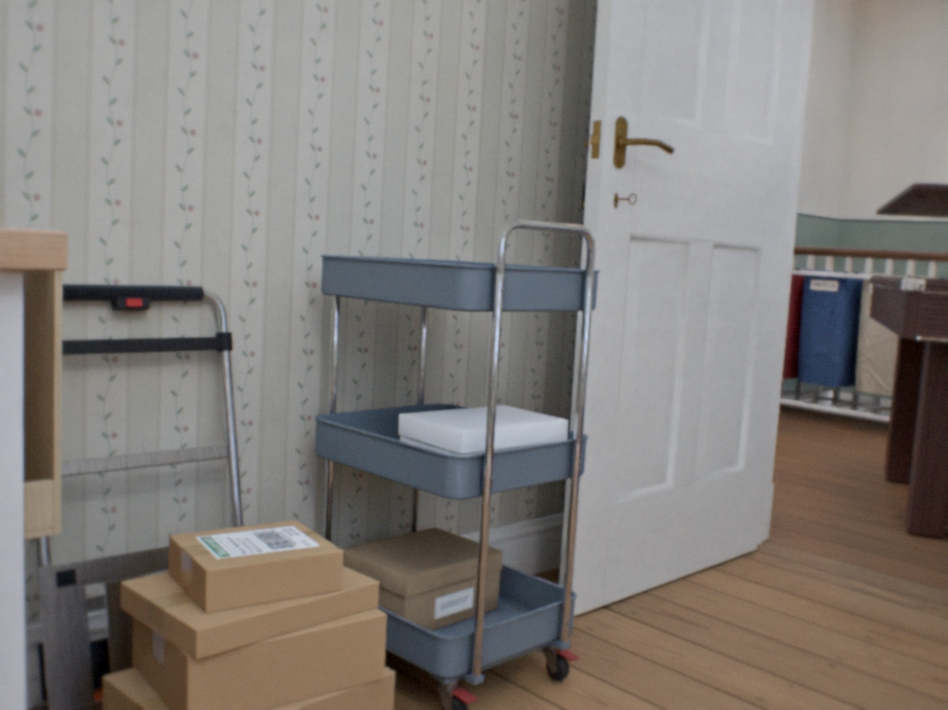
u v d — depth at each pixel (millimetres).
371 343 1973
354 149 1886
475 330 2169
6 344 856
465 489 1540
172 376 1682
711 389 2402
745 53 2332
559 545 2441
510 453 1605
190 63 1634
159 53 1594
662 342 2222
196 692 1205
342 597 1346
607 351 2068
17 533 882
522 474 1633
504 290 1547
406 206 1992
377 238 1951
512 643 1669
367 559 1782
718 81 2253
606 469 2117
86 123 1526
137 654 1354
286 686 1285
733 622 2131
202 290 1674
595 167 1993
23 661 900
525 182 2220
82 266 1551
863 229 6187
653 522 2278
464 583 1811
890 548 2768
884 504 3299
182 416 1705
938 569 2588
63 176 1512
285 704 1289
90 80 1522
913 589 2412
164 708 1255
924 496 2884
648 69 2067
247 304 1767
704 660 1917
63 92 1496
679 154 2173
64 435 1564
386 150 1939
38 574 1430
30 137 1470
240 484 1701
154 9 1578
